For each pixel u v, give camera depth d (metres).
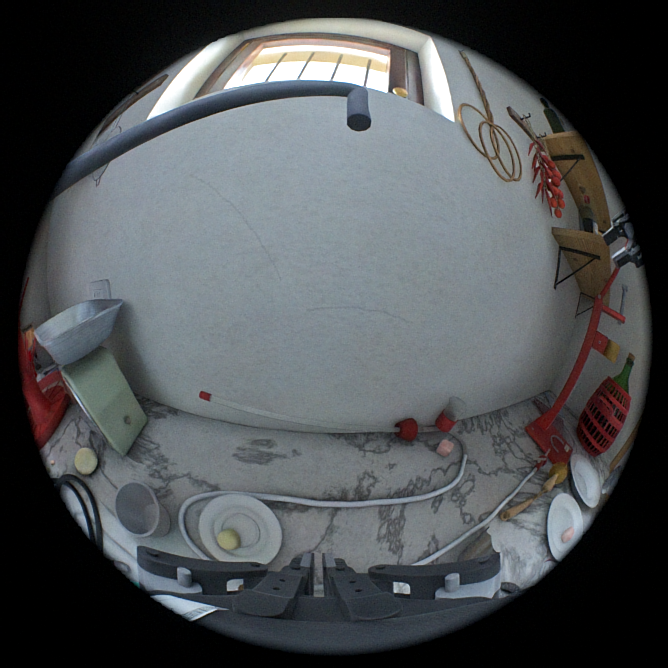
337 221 0.188
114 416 0.124
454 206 0.182
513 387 0.382
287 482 0.215
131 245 0.143
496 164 0.137
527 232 0.193
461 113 0.087
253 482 0.201
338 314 0.235
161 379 0.247
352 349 0.258
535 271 0.230
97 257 0.118
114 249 0.132
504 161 0.129
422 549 0.112
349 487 0.222
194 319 0.214
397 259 0.212
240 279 0.202
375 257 0.209
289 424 0.310
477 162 0.143
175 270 0.181
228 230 0.175
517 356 0.324
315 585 0.067
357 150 0.147
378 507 0.189
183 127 0.075
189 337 0.223
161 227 0.149
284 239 0.190
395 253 0.209
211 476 0.184
